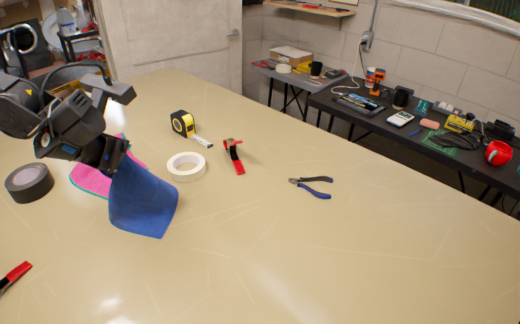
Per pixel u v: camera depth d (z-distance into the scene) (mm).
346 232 644
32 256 550
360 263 576
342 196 743
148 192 613
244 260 577
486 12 1263
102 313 469
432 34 1446
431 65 1524
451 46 1400
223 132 994
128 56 1561
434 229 652
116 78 1641
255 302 504
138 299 497
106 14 1371
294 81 1785
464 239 625
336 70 1865
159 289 517
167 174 796
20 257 543
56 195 707
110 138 475
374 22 1655
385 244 617
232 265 567
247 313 487
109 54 1558
